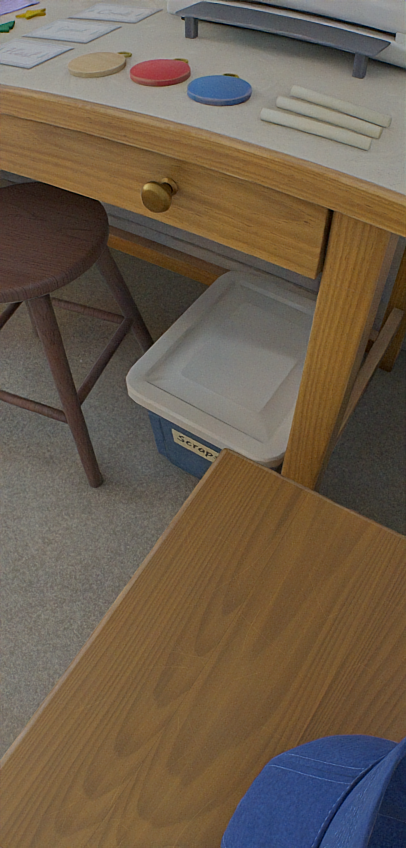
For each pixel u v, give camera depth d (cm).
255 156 46.1
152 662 49.6
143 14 67.5
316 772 32.3
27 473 115.3
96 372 105.7
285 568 54.9
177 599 53.1
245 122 48.7
